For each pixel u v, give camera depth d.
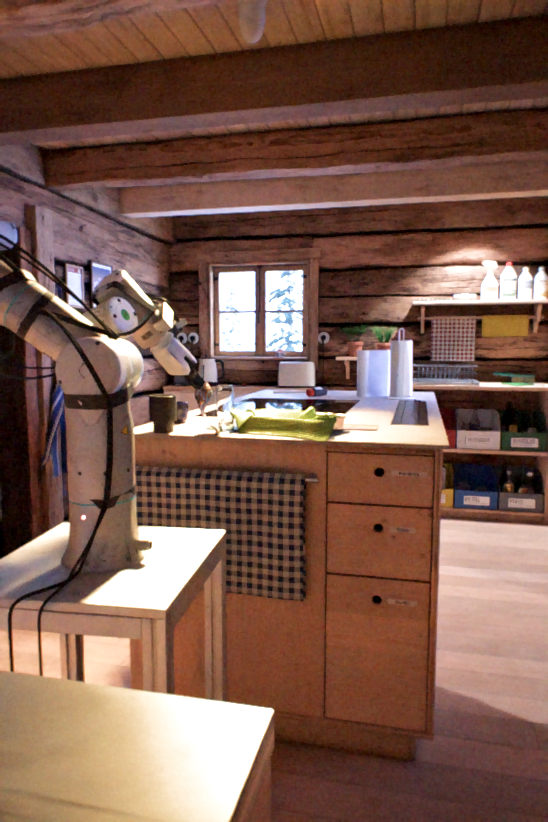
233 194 3.830
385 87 2.042
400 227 4.417
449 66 1.989
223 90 2.172
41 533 3.255
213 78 2.176
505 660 2.282
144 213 4.004
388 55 2.029
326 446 1.646
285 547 1.650
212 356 4.885
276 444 1.679
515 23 1.930
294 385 4.499
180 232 4.817
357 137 2.845
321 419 1.690
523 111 2.667
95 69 2.276
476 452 4.072
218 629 1.351
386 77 2.038
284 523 1.643
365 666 1.687
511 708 1.981
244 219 4.680
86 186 3.287
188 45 2.107
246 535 1.676
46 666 2.239
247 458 1.704
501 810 1.547
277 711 1.766
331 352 4.646
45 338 1.161
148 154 3.098
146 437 1.755
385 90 2.043
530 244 4.223
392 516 1.624
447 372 4.451
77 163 3.194
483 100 2.078
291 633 1.729
